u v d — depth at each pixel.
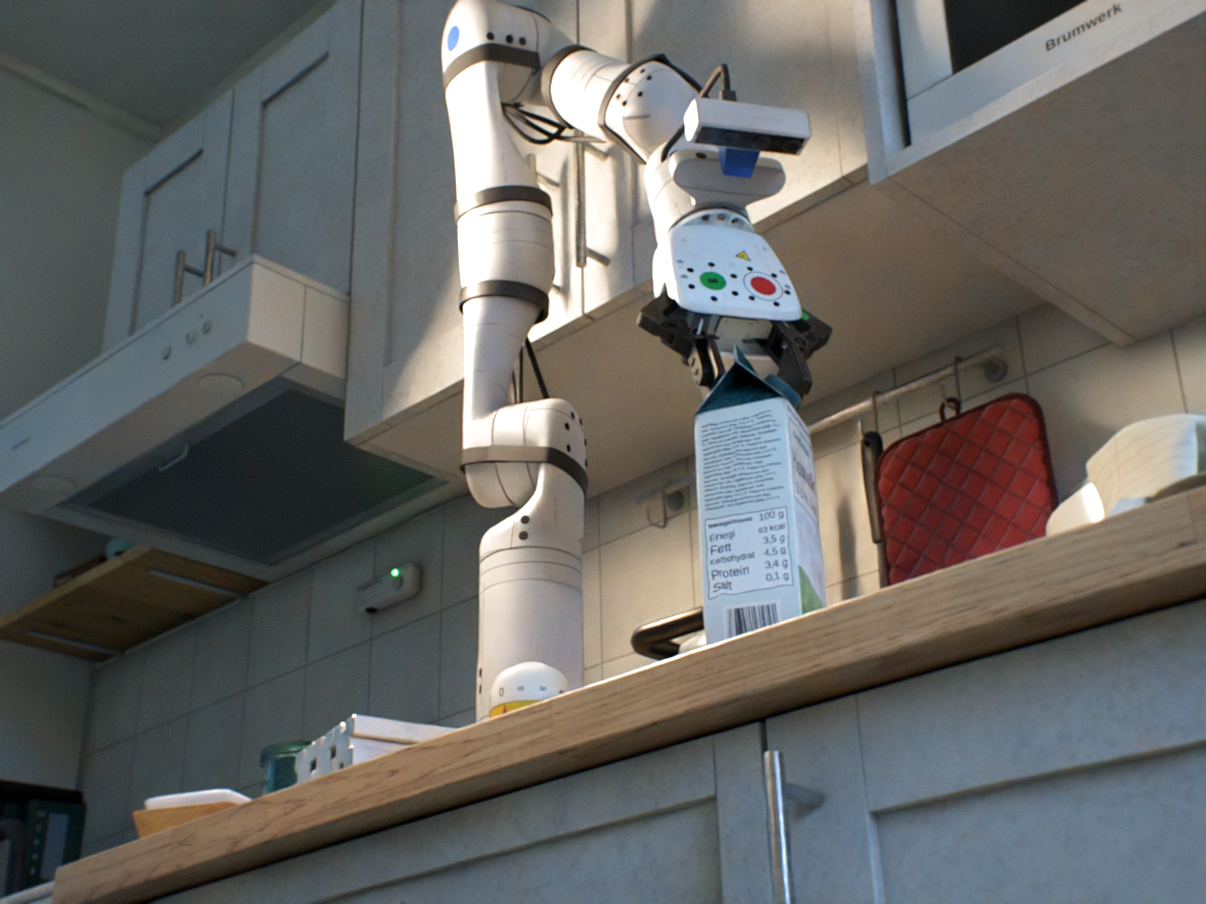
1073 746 0.906
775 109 1.270
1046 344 1.704
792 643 1.016
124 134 3.365
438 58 2.095
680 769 1.099
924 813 0.968
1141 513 0.878
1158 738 0.875
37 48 3.198
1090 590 0.885
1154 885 0.863
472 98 1.644
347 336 2.042
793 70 1.619
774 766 0.989
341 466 2.236
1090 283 1.534
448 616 2.264
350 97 2.209
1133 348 1.632
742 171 1.285
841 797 1.002
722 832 1.059
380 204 2.076
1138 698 0.889
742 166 1.283
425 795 1.224
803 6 1.636
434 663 2.255
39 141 3.215
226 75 3.268
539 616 1.457
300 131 2.297
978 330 1.768
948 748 0.960
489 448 1.536
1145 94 1.294
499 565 1.485
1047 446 1.586
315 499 2.329
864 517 1.802
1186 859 0.855
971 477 1.631
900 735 0.985
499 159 1.619
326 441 2.169
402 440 1.975
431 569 2.322
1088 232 1.460
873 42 1.439
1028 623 0.920
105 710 2.848
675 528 2.002
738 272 1.275
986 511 1.607
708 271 1.268
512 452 1.526
